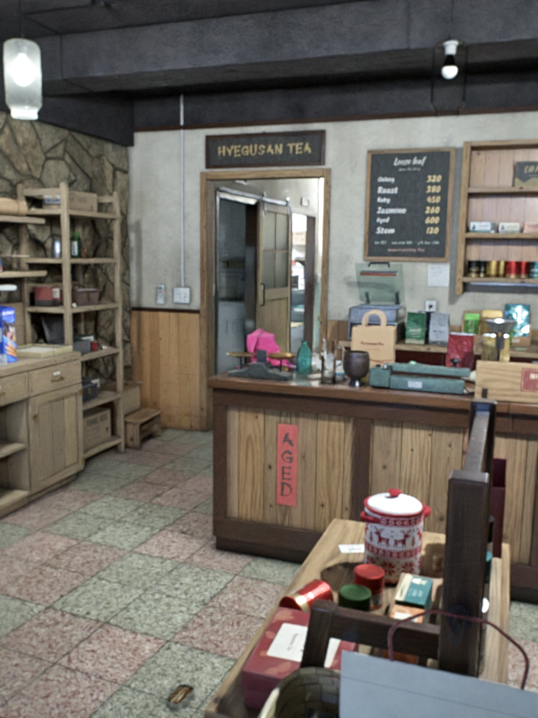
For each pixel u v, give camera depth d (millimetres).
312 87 4989
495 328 3001
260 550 3355
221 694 1201
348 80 4866
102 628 2702
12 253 4381
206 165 5337
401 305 4990
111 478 4488
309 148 5053
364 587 1436
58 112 4611
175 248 5549
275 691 907
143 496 4166
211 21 3597
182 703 2231
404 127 4811
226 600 2934
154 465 4774
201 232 5439
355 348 3517
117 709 2226
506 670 1284
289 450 3204
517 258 4665
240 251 8687
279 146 5129
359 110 4897
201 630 2698
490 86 4582
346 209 5030
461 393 2940
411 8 3252
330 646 1231
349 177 4991
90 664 2466
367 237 4984
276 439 3223
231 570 3212
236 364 8288
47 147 4627
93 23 3725
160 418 5512
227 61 3597
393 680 568
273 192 7941
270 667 1166
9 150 4256
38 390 3958
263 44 3519
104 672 2420
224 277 8800
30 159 4453
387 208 4916
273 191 7939
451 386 2951
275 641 1244
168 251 5575
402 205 4877
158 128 5440
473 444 691
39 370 3955
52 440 4110
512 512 2895
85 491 4238
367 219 4966
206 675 2411
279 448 3220
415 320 4598
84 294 4596
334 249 5102
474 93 4622
